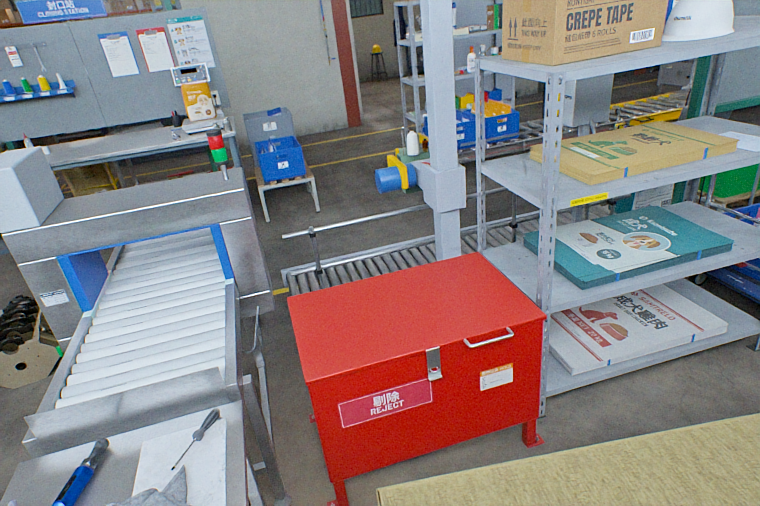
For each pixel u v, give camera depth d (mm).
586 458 1443
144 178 6254
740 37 1657
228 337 1719
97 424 1433
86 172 4832
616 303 2545
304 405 2411
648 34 1671
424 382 1728
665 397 2210
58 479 1302
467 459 2035
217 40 6536
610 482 1370
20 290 3864
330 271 2952
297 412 2375
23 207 1770
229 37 6558
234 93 6860
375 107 8581
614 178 1831
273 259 3845
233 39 6580
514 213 2806
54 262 1877
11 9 9126
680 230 2240
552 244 1788
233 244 2037
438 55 2047
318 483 2014
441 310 1842
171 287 2114
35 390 2757
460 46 7380
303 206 4781
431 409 1794
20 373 2776
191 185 2057
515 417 1939
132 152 3950
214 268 2241
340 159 6043
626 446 1465
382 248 3126
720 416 2091
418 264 2924
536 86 8045
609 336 2326
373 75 11329
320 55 6954
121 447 1373
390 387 1695
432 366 1692
